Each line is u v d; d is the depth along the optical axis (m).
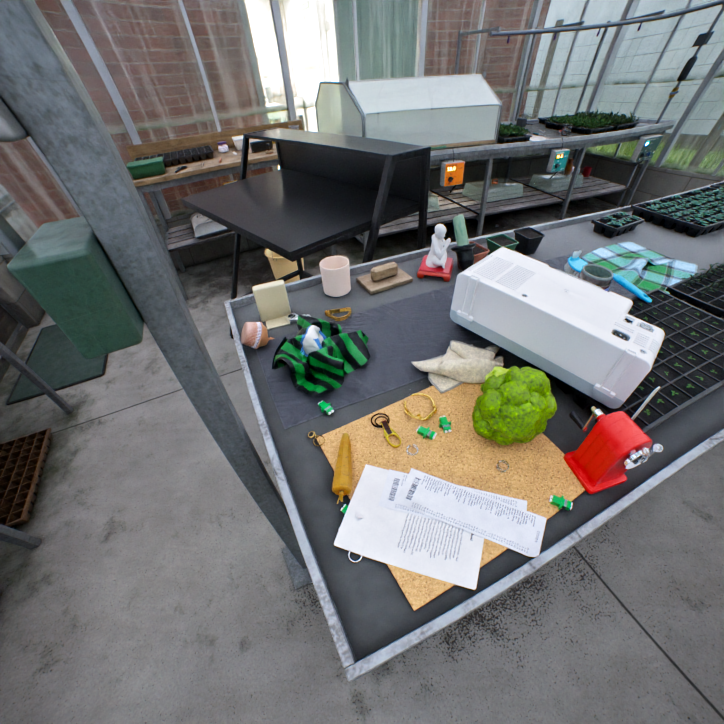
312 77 5.776
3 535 1.151
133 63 2.729
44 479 1.473
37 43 0.241
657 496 1.299
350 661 0.376
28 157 2.824
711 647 0.973
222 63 2.944
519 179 3.601
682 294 0.854
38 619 1.092
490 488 0.546
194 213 2.545
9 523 1.285
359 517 0.510
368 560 0.481
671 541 1.176
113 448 1.588
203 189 3.558
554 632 1.007
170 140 2.259
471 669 0.955
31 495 1.375
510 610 1.060
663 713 0.884
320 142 1.264
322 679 0.955
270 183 1.577
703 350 0.691
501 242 1.049
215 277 2.752
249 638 1.035
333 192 1.406
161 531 1.295
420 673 0.956
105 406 1.789
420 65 2.627
